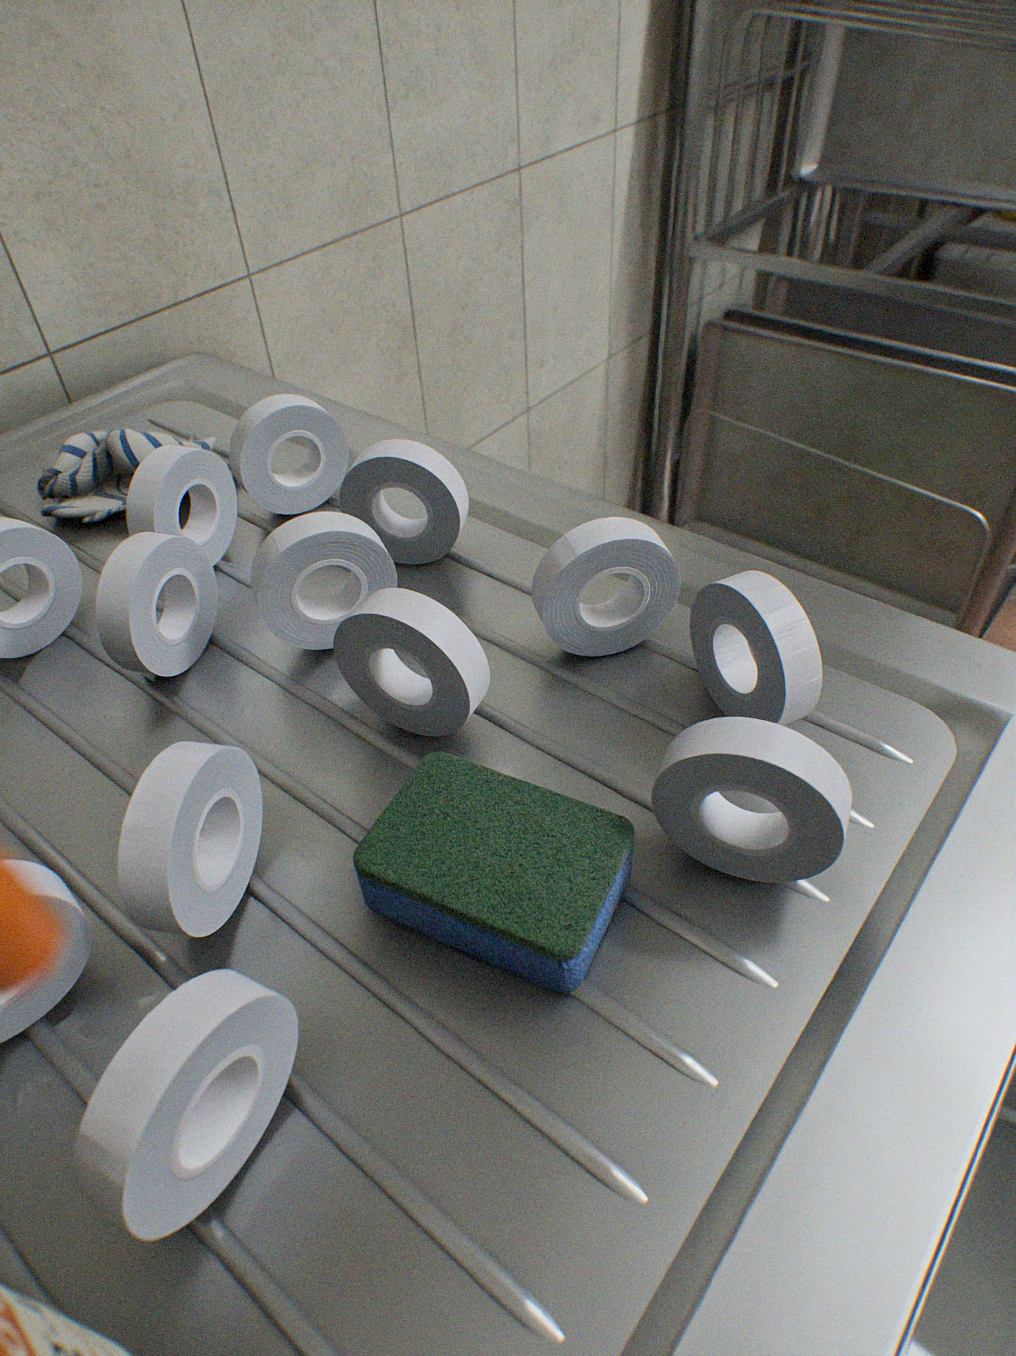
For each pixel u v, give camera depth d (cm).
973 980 31.3
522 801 34.6
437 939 33.7
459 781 35.5
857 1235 25.8
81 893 36.3
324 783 40.2
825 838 31.6
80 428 66.2
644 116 115.2
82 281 68.1
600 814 34.0
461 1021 31.7
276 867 37.0
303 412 52.9
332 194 82.6
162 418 67.6
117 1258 26.8
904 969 31.7
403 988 32.8
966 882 34.1
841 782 31.3
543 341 118.0
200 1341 25.2
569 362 124.9
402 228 90.9
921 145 135.2
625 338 134.0
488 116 93.9
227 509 52.7
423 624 36.8
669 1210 27.1
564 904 31.2
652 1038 30.7
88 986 33.4
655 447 157.1
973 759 38.8
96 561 53.6
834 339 138.2
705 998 31.9
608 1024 31.4
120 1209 23.1
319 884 36.3
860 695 42.6
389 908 33.8
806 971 32.5
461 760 36.3
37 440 64.6
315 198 81.4
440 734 40.8
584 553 40.5
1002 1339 46.2
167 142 68.8
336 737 42.3
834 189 172.2
